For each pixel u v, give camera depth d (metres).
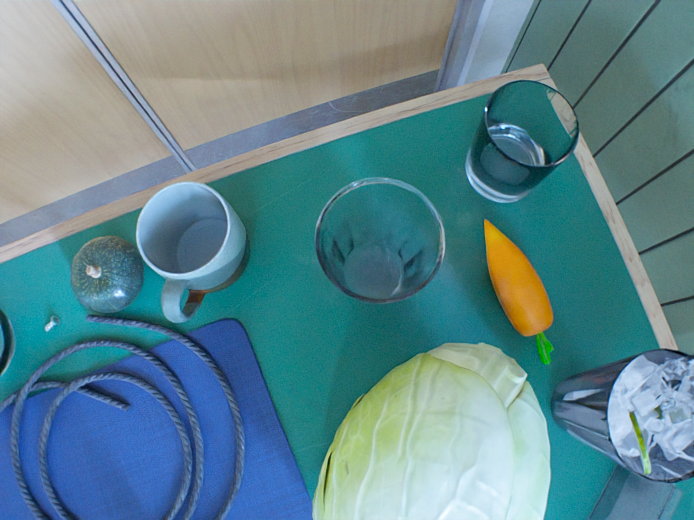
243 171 0.466
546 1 0.765
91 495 0.403
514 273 0.394
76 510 0.400
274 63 0.829
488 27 0.845
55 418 0.418
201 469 0.400
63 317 0.441
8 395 0.426
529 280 0.392
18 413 0.412
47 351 0.434
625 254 0.438
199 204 0.425
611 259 0.437
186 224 0.444
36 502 0.402
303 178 0.462
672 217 0.659
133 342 0.434
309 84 0.928
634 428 0.273
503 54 0.954
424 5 0.800
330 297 0.437
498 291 0.407
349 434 0.310
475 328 0.428
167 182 0.467
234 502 0.400
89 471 0.407
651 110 0.627
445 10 0.830
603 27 0.659
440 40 0.918
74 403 0.421
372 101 1.067
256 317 0.436
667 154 0.627
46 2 0.540
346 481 0.292
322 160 0.465
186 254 0.444
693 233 0.626
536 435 0.285
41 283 0.449
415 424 0.280
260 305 0.438
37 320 0.441
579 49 0.732
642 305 0.427
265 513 0.397
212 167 0.468
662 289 0.732
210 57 0.755
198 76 0.789
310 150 0.468
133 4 0.595
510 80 0.480
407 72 0.998
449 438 0.270
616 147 0.734
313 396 0.420
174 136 0.934
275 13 0.710
